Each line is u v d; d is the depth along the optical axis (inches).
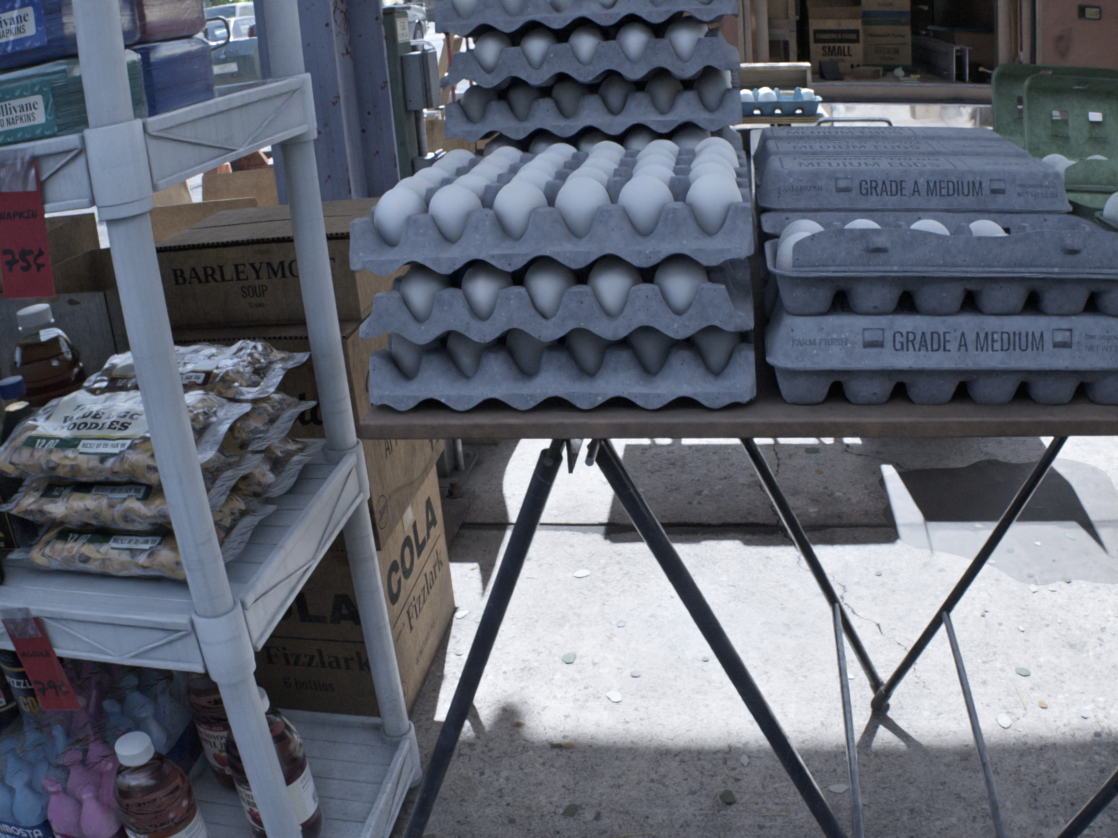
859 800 43.14
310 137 42.81
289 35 40.93
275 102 39.31
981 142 40.26
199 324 54.76
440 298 29.79
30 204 29.85
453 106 40.10
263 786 38.96
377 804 50.47
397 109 80.37
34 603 37.15
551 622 71.81
